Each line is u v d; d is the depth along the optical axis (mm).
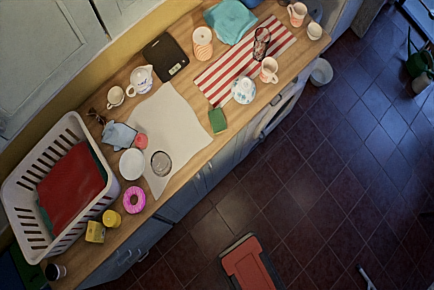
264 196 2066
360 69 2341
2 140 652
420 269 1871
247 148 1921
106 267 1215
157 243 1987
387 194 2045
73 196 1140
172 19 1377
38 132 1184
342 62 2358
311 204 2043
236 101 1284
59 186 1154
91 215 1120
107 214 1086
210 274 1927
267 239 1985
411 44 2427
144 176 1199
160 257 1961
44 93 679
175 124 1258
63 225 1104
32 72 602
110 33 724
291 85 1540
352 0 1780
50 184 1139
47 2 511
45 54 600
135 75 1215
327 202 2044
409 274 1867
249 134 1628
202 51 1273
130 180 1196
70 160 1157
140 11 749
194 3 1408
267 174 2109
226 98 1279
